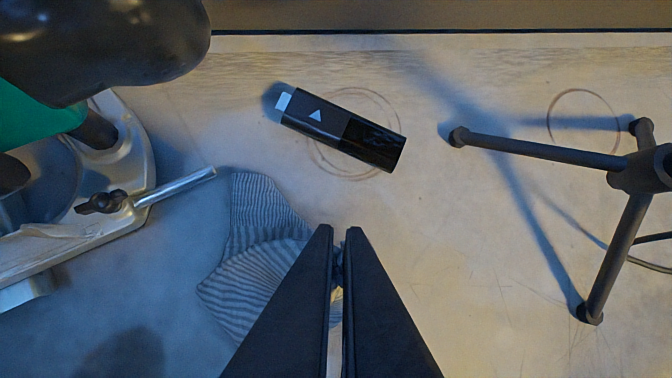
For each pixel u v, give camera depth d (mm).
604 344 269
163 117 248
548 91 298
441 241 263
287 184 253
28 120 130
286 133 259
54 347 217
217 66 260
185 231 238
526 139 287
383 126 271
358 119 252
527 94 294
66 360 217
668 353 275
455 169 274
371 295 88
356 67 276
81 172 201
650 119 296
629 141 301
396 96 277
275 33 305
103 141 190
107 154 198
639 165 205
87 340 220
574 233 280
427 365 70
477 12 271
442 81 285
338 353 240
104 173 200
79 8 104
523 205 277
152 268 232
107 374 218
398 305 86
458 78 287
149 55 124
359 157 252
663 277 285
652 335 275
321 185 257
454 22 281
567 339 265
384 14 262
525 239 273
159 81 143
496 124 286
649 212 293
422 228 263
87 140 182
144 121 246
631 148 301
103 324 223
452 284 259
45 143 235
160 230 236
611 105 305
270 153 255
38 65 112
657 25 317
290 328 76
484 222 270
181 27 125
